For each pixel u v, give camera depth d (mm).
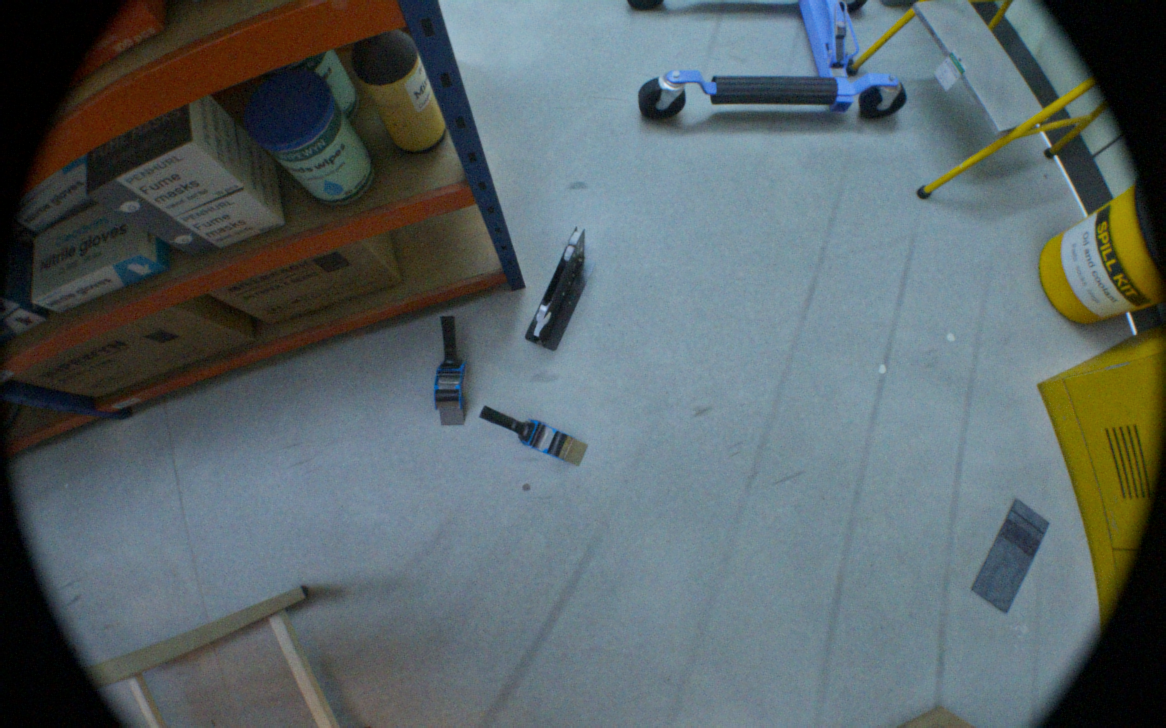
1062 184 1306
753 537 1121
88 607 1070
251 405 1174
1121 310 1053
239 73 439
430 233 1132
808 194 1284
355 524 1124
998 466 1150
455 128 624
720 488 1142
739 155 1305
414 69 622
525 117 1324
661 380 1189
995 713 1032
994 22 1278
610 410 1175
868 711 1043
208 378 1187
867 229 1267
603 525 1126
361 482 1142
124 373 991
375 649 1071
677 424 1170
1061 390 1115
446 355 1144
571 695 1055
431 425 1168
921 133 1327
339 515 1127
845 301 1229
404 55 600
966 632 1074
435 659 1068
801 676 1061
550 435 1164
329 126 616
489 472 1147
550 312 1099
